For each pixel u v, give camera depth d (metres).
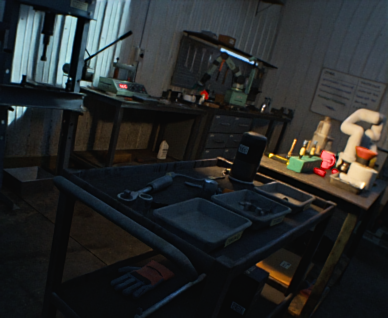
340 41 5.159
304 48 5.598
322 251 2.252
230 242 0.710
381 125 2.195
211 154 4.341
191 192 1.007
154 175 1.087
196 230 0.752
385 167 3.043
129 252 2.346
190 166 1.265
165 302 1.069
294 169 1.683
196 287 1.214
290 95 5.925
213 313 0.611
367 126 5.094
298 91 5.817
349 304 2.323
